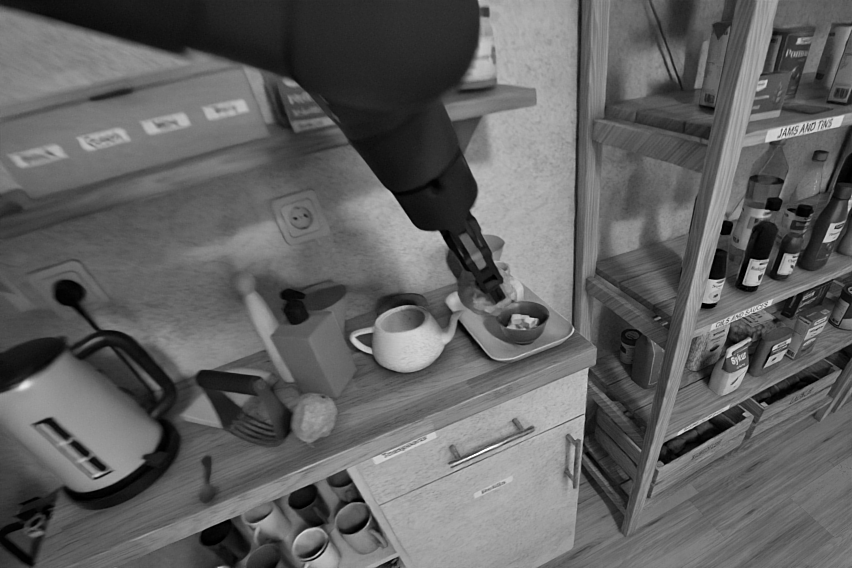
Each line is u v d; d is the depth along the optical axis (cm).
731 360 110.5
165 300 70.7
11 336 62.8
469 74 57.4
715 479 156.6
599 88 76.6
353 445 62.7
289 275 78.3
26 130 40.6
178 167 45.5
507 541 109.0
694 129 64.4
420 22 16.2
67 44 47.0
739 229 95.7
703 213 65.1
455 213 37.3
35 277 59.1
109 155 45.1
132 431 58.4
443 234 44.0
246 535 98.2
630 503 130.9
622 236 108.7
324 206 73.4
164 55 51.7
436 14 16.5
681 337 82.7
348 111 25.3
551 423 84.5
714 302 86.6
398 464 72.1
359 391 71.2
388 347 68.1
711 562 134.8
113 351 71.7
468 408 68.3
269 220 70.7
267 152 48.5
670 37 79.9
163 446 63.5
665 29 78.4
